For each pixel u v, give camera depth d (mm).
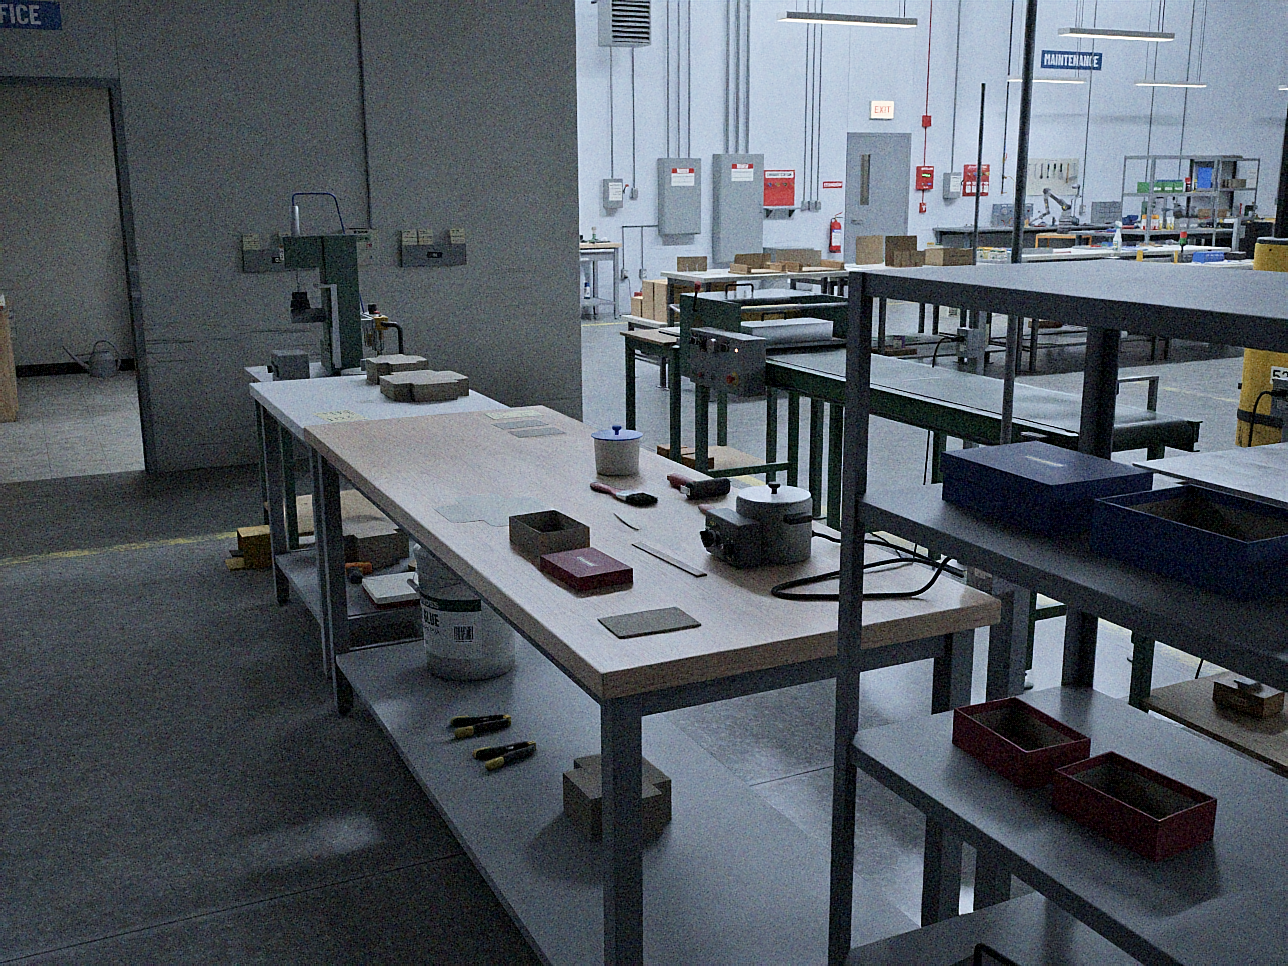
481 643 3725
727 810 2981
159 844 3241
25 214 10567
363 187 7466
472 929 2870
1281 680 1159
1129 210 18816
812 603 2242
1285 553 1324
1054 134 17929
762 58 15740
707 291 9303
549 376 8215
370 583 4503
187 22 6886
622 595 2290
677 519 2790
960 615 2219
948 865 2374
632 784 2033
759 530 2428
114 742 3826
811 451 6220
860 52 16317
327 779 3585
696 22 15268
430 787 3100
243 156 7147
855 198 16723
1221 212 19131
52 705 4096
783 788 3519
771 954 2431
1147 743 1804
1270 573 1320
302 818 3369
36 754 3750
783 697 4129
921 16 16598
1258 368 7394
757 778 3578
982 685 4217
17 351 10751
